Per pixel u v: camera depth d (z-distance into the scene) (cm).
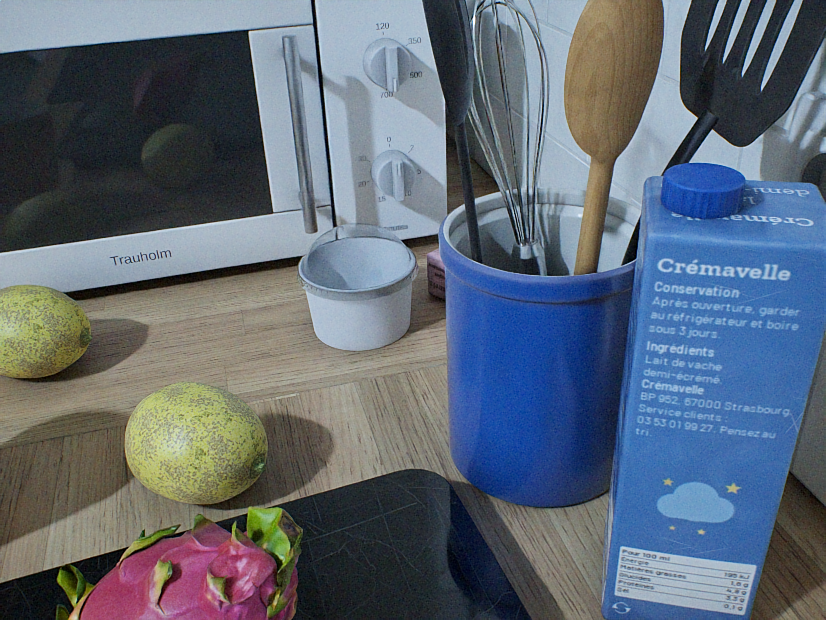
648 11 33.3
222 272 77.6
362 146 72.9
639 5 33.0
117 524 49.2
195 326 69.1
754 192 33.3
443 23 34.1
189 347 66.2
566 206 50.7
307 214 70.0
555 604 42.8
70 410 59.4
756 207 32.0
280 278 76.1
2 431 57.6
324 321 64.1
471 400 47.2
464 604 39.6
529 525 47.7
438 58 34.5
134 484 52.2
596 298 41.1
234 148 70.7
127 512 50.0
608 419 46.3
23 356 59.2
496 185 93.9
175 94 67.2
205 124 69.0
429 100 72.5
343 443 54.9
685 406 33.8
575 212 50.4
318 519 45.0
